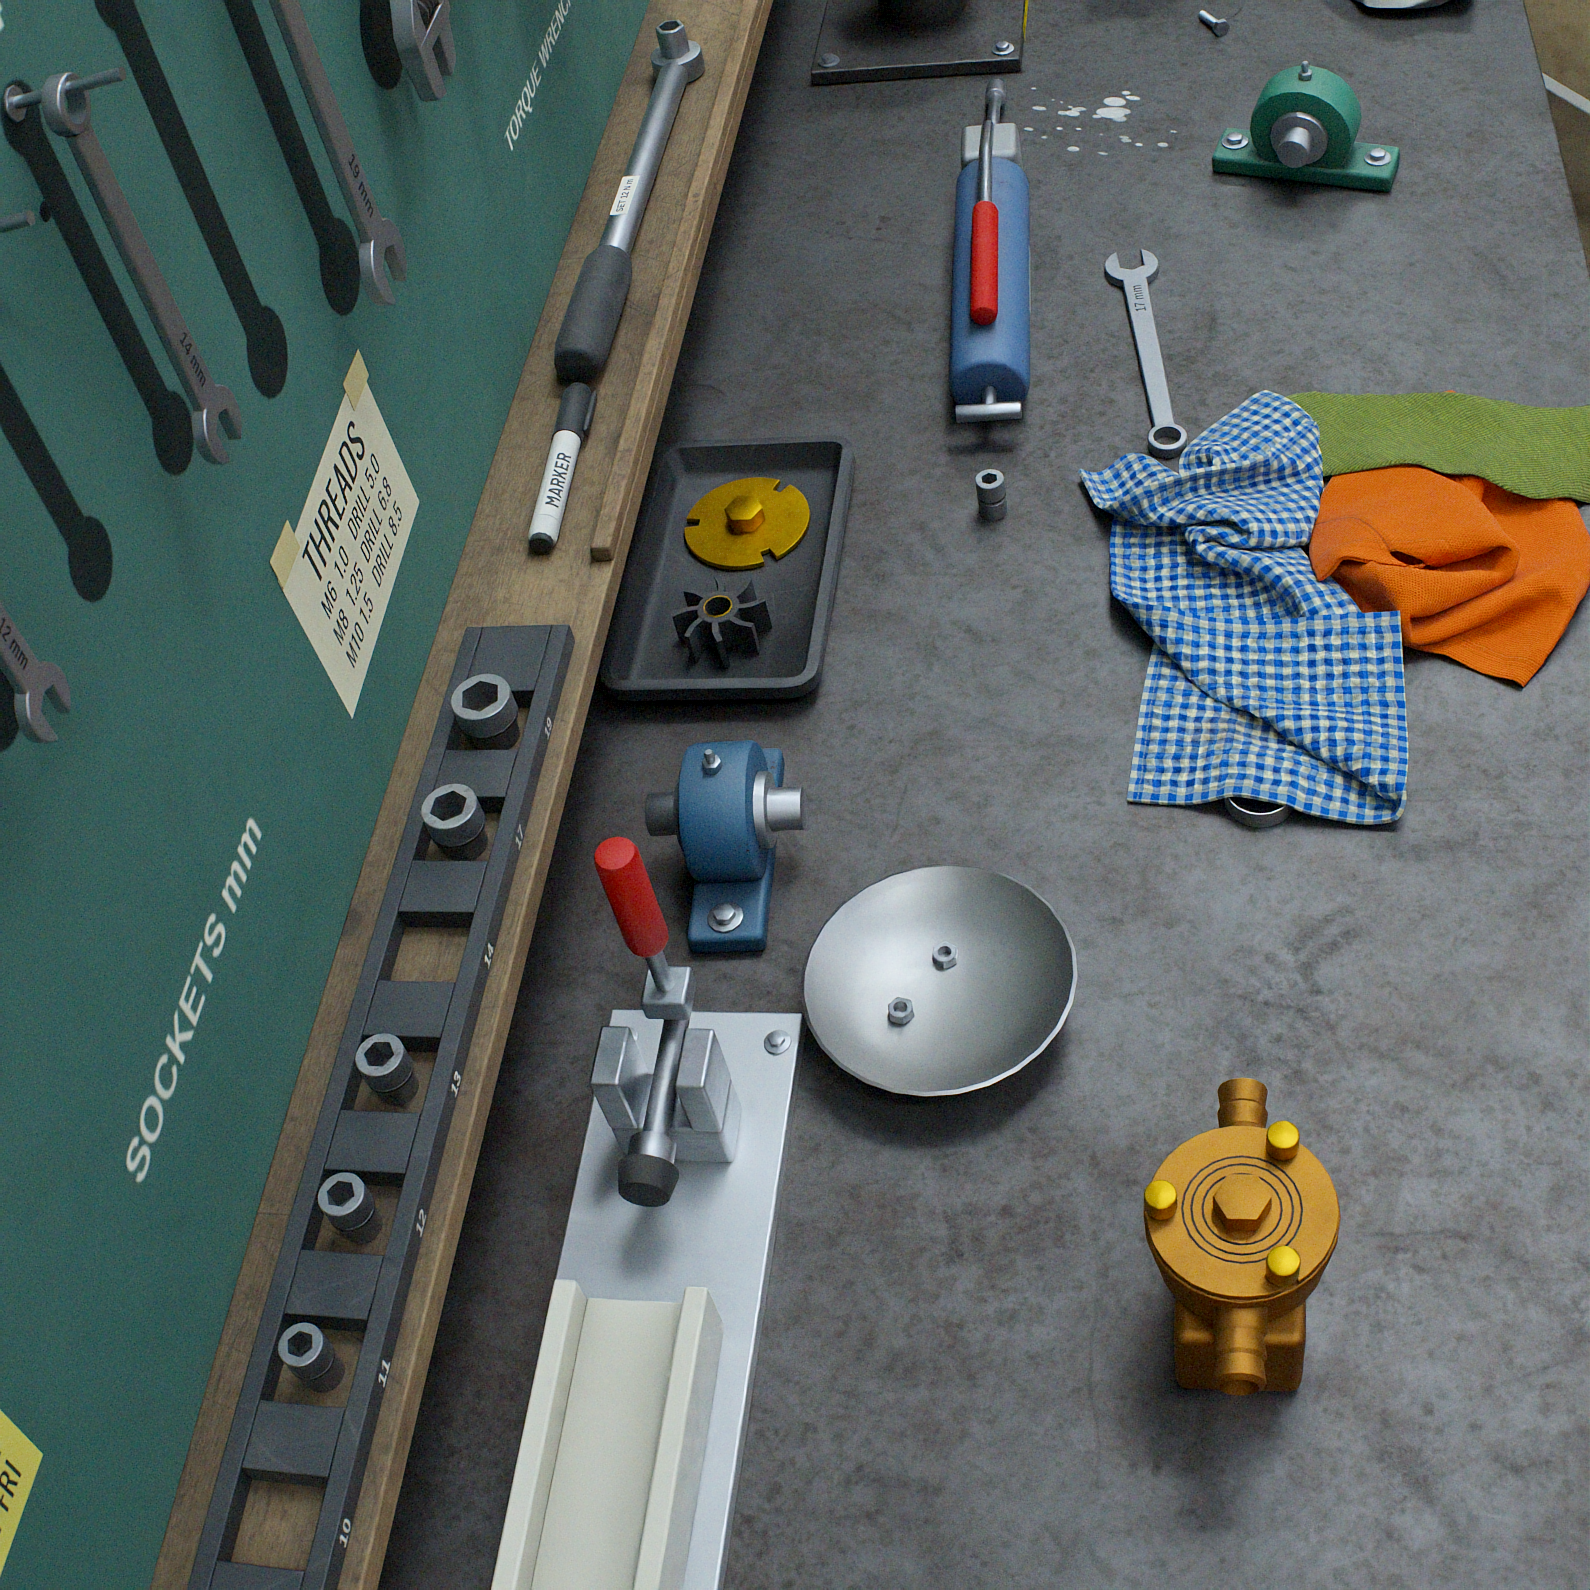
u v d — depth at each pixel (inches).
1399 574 47.94
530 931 40.12
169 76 33.17
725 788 45.13
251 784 36.55
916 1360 39.30
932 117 65.99
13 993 29.02
